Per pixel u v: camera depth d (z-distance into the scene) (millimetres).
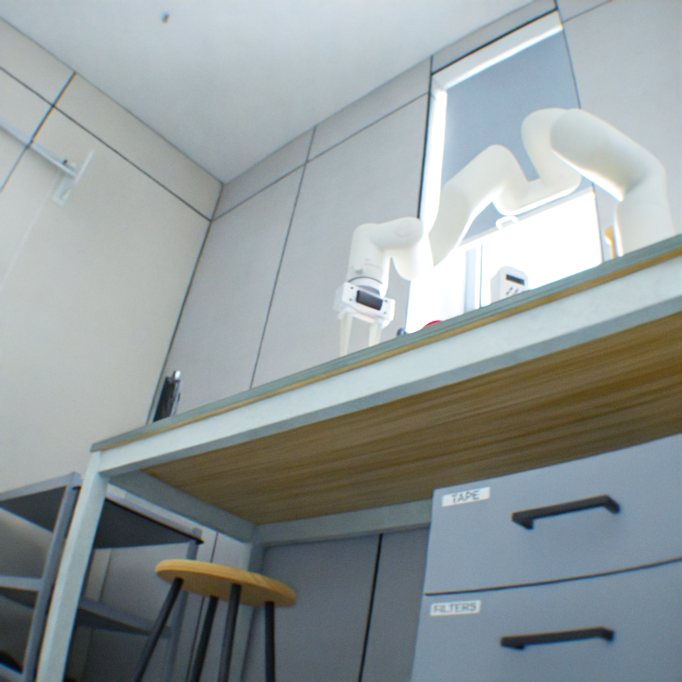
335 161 2933
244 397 1314
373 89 3046
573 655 682
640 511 721
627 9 2038
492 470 1416
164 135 3466
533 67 2404
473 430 1273
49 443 2573
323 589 1764
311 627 1720
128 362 2967
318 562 1829
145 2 2761
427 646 829
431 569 893
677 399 1078
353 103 3112
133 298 3080
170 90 3202
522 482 863
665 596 640
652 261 814
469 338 995
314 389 1194
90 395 2778
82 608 1672
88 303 2892
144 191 3291
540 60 2395
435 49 2803
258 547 1961
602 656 655
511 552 820
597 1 2184
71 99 3082
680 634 597
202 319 3066
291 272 2713
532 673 705
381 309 1285
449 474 1463
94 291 2931
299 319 2503
